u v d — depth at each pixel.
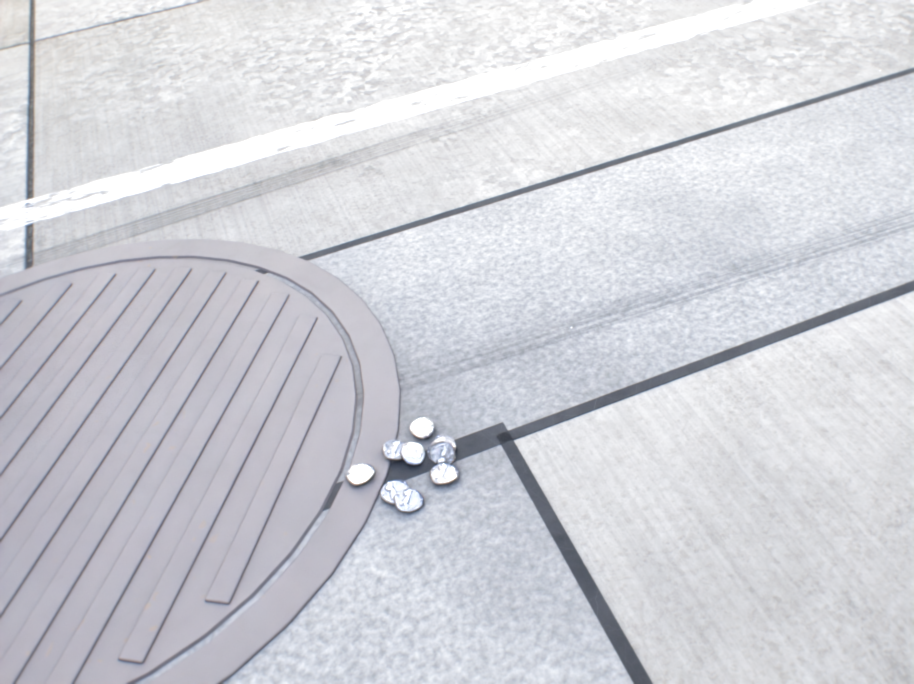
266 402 0.850
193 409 0.856
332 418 0.828
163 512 0.762
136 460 0.811
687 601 0.653
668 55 1.326
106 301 1.003
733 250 0.958
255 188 1.161
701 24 1.391
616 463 0.757
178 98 1.391
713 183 1.058
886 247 0.934
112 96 1.423
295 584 0.696
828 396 0.788
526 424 0.800
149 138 1.299
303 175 1.173
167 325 0.959
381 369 0.871
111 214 1.150
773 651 0.618
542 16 1.483
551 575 0.681
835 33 1.323
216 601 0.690
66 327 0.971
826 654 0.612
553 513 0.724
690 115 1.185
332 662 0.646
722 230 0.987
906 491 0.705
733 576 0.665
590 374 0.839
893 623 0.624
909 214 0.973
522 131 1.200
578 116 1.215
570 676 0.619
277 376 0.876
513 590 0.675
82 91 1.450
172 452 0.817
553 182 1.096
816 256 0.935
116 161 1.257
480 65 1.367
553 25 1.451
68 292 1.024
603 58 1.337
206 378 0.888
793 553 0.674
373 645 0.652
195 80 1.436
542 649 0.636
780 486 0.721
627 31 1.404
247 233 1.083
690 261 0.951
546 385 0.834
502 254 0.996
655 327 0.879
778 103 1.185
